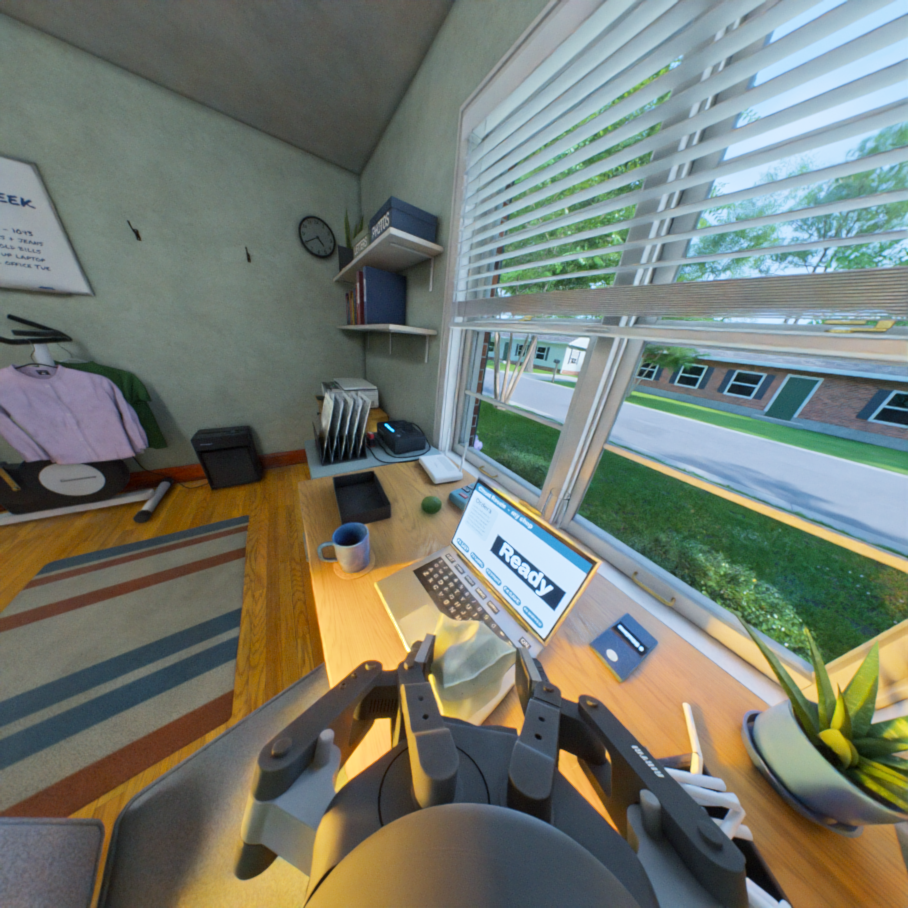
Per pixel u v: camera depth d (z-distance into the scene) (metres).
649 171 0.430
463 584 0.539
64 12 0.808
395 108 1.120
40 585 0.998
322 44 0.872
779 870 0.238
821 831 0.263
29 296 1.119
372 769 0.063
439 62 0.827
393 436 1.168
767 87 0.298
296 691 0.527
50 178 1.021
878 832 0.263
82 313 1.239
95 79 0.980
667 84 0.383
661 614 0.578
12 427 1.032
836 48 0.248
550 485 0.806
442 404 1.228
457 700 0.123
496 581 0.521
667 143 0.412
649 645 0.453
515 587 0.485
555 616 0.419
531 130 0.602
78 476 1.283
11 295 1.088
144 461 1.654
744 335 0.359
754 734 0.330
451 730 0.079
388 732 0.318
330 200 1.642
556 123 0.526
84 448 1.204
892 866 0.242
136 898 0.294
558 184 0.560
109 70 0.989
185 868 0.317
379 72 0.959
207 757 0.419
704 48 0.327
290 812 0.055
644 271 0.511
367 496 0.814
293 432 2.190
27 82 0.900
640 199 0.454
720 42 0.317
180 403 1.646
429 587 0.522
